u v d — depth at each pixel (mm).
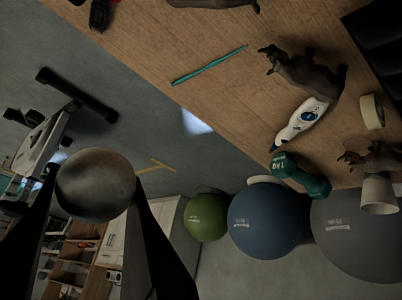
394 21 318
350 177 705
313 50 397
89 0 405
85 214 148
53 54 1688
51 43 1609
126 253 175
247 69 460
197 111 589
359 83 439
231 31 403
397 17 314
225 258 3194
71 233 5479
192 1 310
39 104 2241
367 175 647
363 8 325
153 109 1986
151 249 146
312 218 1944
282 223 2240
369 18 329
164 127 2170
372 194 613
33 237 128
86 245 5058
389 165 526
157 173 3032
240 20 385
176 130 2174
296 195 2810
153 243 149
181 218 3392
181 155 2537
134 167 3012
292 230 2271
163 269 141
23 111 2398
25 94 2150
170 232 3244
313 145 614
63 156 3143
